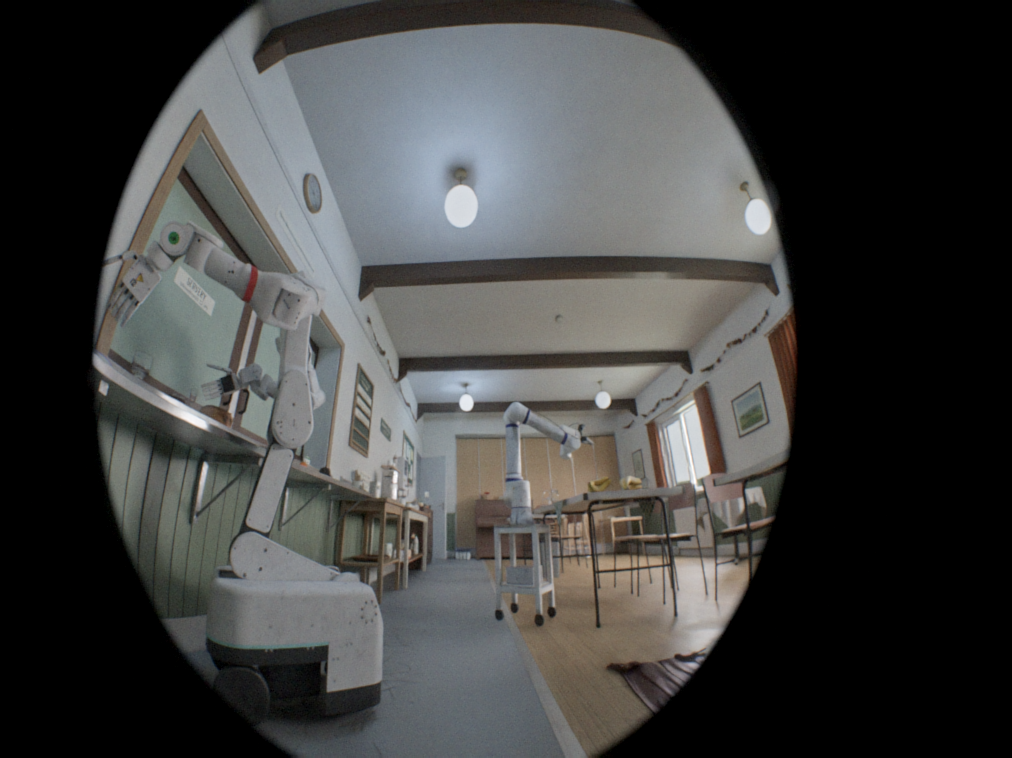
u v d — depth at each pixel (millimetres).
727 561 3337
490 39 1895
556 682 1201
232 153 1550
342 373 3142
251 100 1654
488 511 7519
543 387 6853
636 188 2780
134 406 806
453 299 4292
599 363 5418
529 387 6862
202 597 1272
